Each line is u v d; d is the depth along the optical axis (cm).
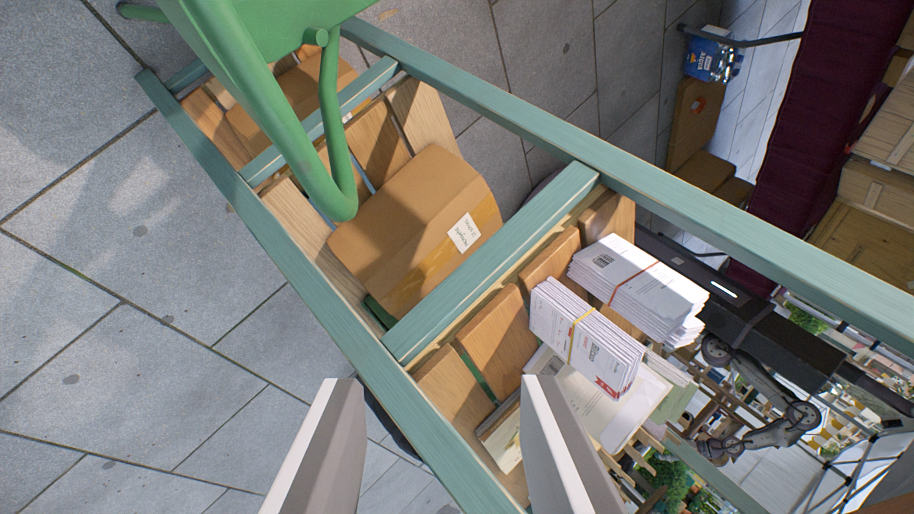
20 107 85.1
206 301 130.4
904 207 192.5
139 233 109.6
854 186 202.7
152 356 129.0
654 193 46.1
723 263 491.6
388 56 72.1
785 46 288.8
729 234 41.8
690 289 48.4
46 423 120.1
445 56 136.7
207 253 123.0
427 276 78.2
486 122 161.6
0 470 119.2
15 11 78.3
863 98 156.7
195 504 172.7
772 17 256.5
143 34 90.6
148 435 142.5
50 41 82.9
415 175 77.6
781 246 39.9
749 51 261.1
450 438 39.4
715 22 221.5
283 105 30.6
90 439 130.6
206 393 147.9
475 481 37.1
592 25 169.1
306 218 72.9
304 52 96.6
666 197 45.5
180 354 134.3
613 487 8.0
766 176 206.0
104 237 105.4
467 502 36.5
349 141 70.4
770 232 40.8
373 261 71.7
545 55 162.2
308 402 182.4
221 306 134.3
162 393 137.5
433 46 132.3
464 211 75.4
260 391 162.8
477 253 48.7
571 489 7.7
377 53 75.1
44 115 87.7
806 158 187.0
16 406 113.1
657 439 81.4
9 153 87.5
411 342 45.5
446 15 129.7
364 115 69.7
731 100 281.2
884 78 153.8
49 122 88.7
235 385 153.8
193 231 117.5
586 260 50.8
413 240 71.8
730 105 284.3
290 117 31.3
